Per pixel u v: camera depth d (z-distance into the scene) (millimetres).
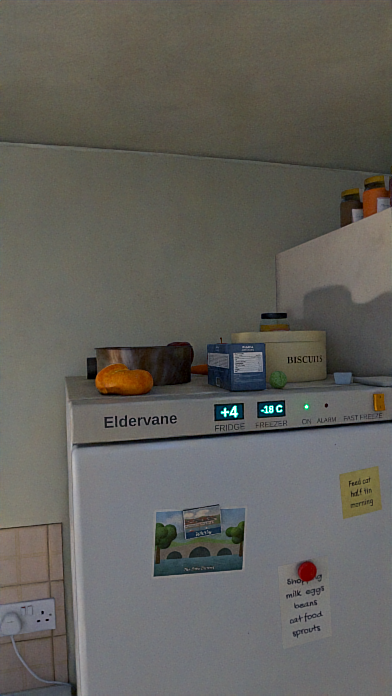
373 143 1332
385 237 976
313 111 1138
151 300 1380
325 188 1531
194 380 1059
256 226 1467
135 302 1368
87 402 715
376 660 822
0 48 855
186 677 730
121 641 703
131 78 977
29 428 1290
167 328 1392
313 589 788
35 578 1285
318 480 791
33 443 1292
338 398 801
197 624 735
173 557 725
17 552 1273
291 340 955
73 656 1317
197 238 1417
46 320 1303
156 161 1385
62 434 1313
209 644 740
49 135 1237
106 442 730
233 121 1187
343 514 802
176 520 726
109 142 1295
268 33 837
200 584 736
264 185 1474
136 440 741
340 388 834
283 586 773
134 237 1367
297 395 781
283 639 773
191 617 732
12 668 1266
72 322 1321
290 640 777
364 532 814
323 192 1529
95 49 872
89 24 800
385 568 826
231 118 1170
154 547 717
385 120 1188
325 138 1297
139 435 712
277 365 957
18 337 1283
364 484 813
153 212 1382
